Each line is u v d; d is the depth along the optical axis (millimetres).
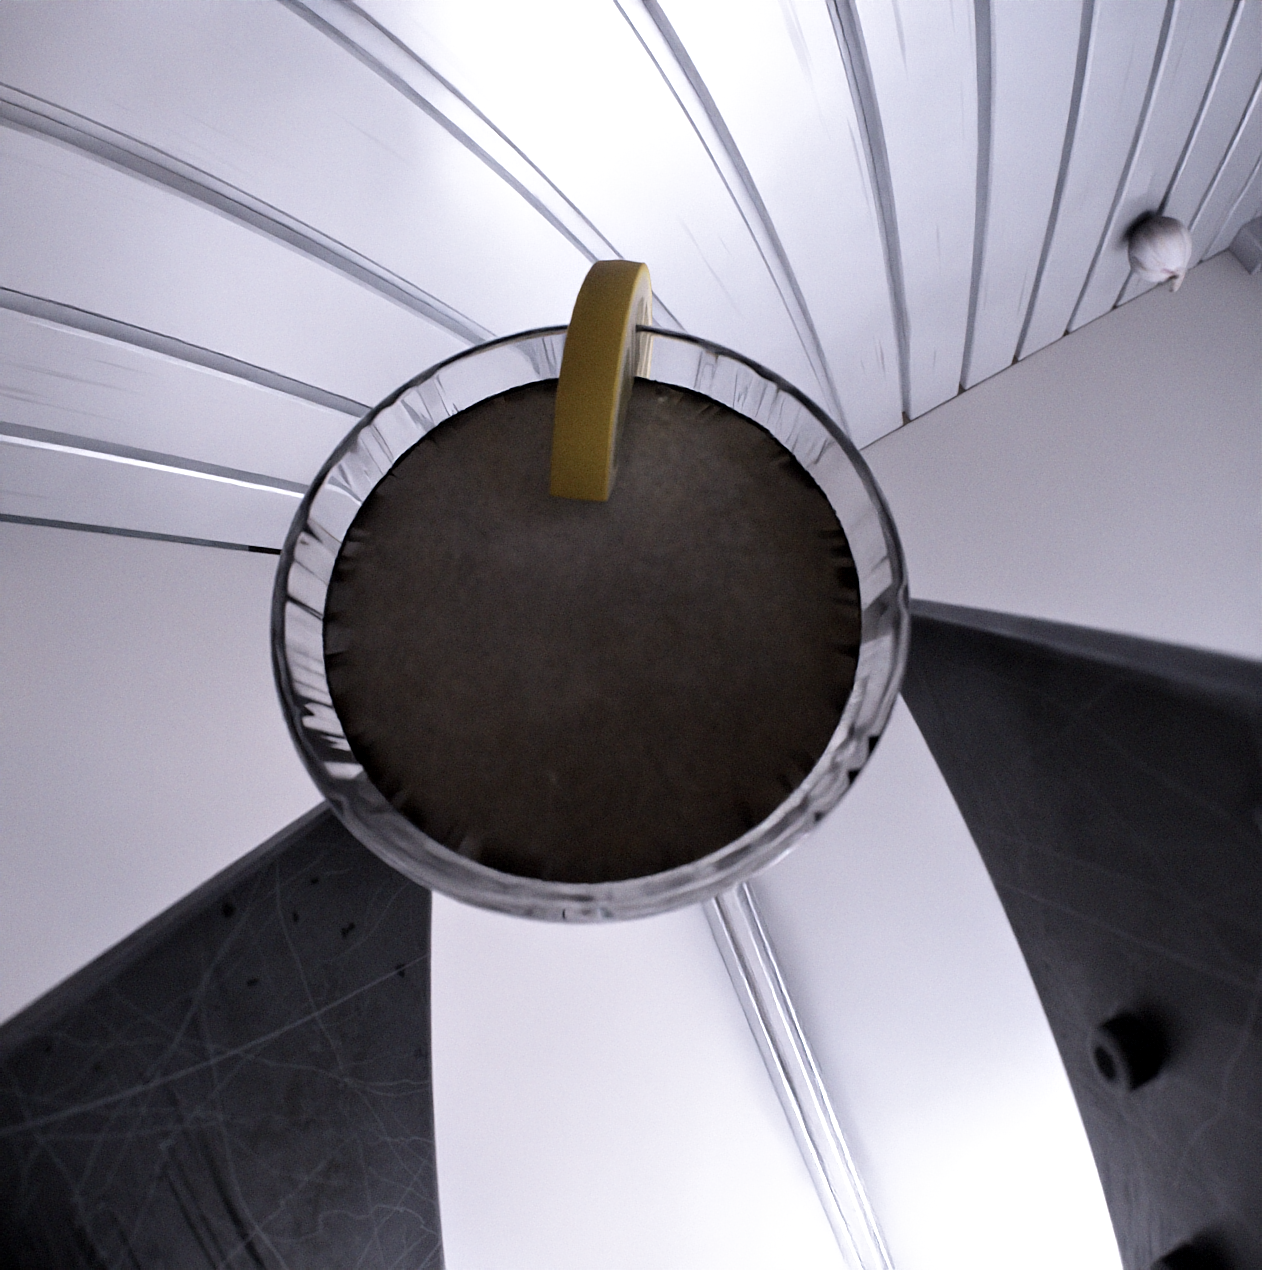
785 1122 400
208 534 227
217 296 127
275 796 216
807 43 110
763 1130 369
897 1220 354
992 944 364
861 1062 410
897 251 219
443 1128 190
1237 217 207
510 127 119
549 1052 263
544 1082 248
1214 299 265
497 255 163
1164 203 198
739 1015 432
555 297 192
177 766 182
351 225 129
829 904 445
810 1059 424
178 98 69
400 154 114
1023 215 203
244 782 206
